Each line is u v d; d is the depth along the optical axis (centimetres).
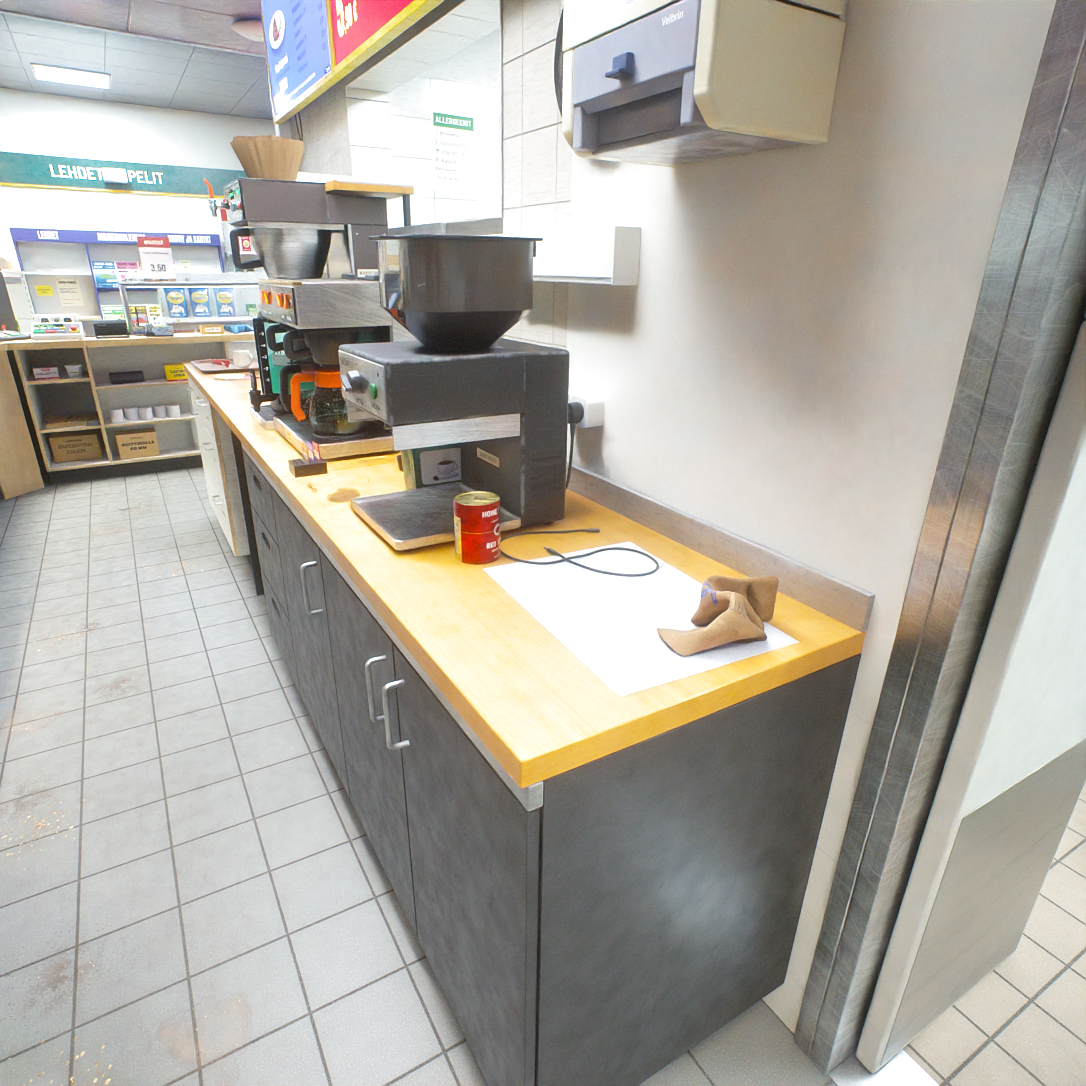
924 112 81.0
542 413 128.9
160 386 481.1
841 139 90.3
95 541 361.9
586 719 80.3
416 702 106.1
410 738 113.2
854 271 92.3
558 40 130.7
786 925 122.7
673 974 107.3
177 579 319.6
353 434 189.0
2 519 391.2
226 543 361.5
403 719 114.7
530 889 82.1
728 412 116.9
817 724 103.0
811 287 98.4
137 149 741.4
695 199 113.9
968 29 75.7
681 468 129.9
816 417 102.0
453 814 100.9
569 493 159.8
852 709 106.4
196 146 766.6
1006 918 134.1
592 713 81.4
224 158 783.6
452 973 119.8
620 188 129.2
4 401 416.2
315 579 157.9
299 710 227.2
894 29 82.2
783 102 85.8
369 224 210.8
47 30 505.2
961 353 82.6
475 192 308.1
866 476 96.8
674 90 89.3
